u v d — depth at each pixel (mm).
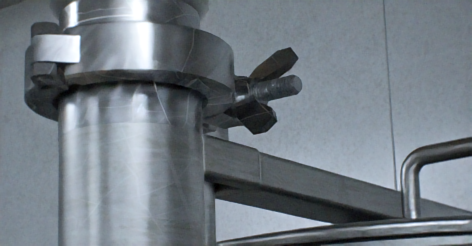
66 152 394
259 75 443
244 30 2518
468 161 2132
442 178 2158
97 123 388
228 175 603
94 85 391
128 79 386
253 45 2494
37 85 389
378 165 2248
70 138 394
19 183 2866
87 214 382
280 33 2456
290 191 651
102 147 385
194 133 400
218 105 420
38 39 381
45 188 2806
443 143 686
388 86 2269
